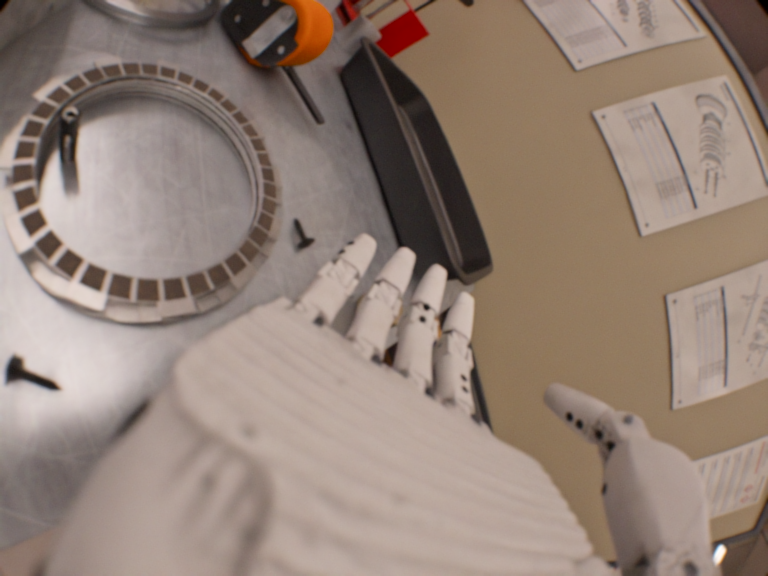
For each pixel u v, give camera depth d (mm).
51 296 52
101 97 66
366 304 104
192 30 109
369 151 260
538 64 329
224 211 121
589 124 315
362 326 90
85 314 62
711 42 136
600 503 375
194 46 111
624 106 273
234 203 127
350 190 219
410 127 401
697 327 267
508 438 473
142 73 74
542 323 416
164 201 95
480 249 390
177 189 101
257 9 118
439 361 112
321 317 78
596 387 376
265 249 124
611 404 362
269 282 135
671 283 290
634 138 279
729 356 231
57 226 56
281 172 159
